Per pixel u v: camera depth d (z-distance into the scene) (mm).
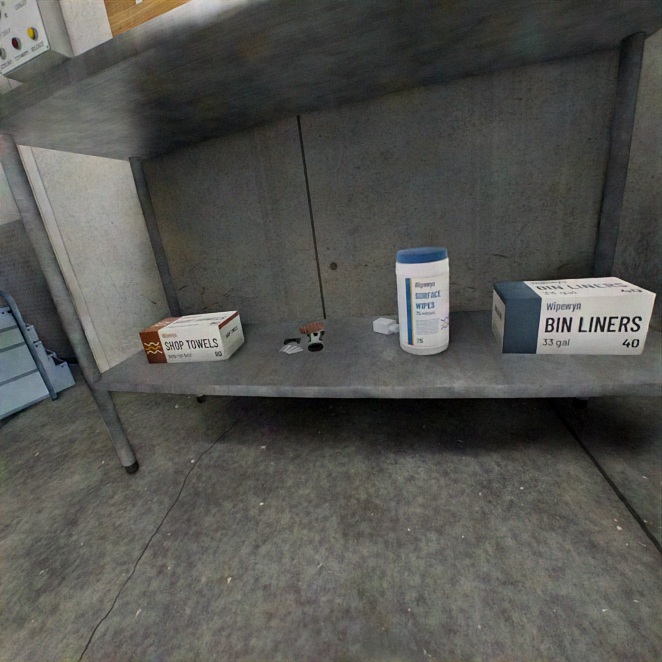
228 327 778
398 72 614
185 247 1026
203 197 948
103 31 840
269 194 896
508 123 694
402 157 778
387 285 905
